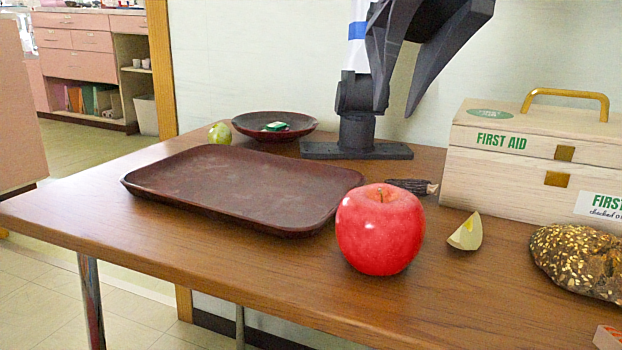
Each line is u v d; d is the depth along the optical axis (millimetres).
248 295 377
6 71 1913
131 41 3112
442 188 543
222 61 963
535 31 701
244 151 687
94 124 3428
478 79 760
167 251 431
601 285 367
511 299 372
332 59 857
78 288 1471
